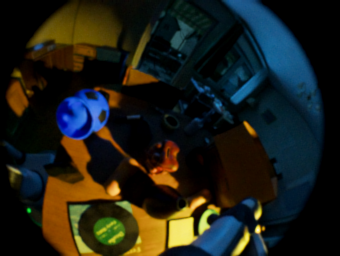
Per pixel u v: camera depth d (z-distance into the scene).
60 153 0.195
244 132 0.318
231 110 3.154
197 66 1.746
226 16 0.827
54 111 0.766
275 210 0.974
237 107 3.020
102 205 0.183
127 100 0.480
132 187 0.264
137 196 0.253
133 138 0.372
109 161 0.276
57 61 0.724
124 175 0.234
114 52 1.182
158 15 0.584
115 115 0.390
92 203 0.177
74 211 0.132
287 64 0.645
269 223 0.906
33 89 0.512
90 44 1.087
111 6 0.662
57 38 0.563
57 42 0.619
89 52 1.061
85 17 0.663
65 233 0.079
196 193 0.327
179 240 0.195
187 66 1.881
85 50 1.007
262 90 2.262
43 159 0.258
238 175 0.267
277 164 1.276
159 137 0.442
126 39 1.282
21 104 0.310
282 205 0.870
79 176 0.179
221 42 1.235
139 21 1.025
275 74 1.284
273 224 0.785
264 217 1.139
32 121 0.517
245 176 0.249
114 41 1.262
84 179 0.203
